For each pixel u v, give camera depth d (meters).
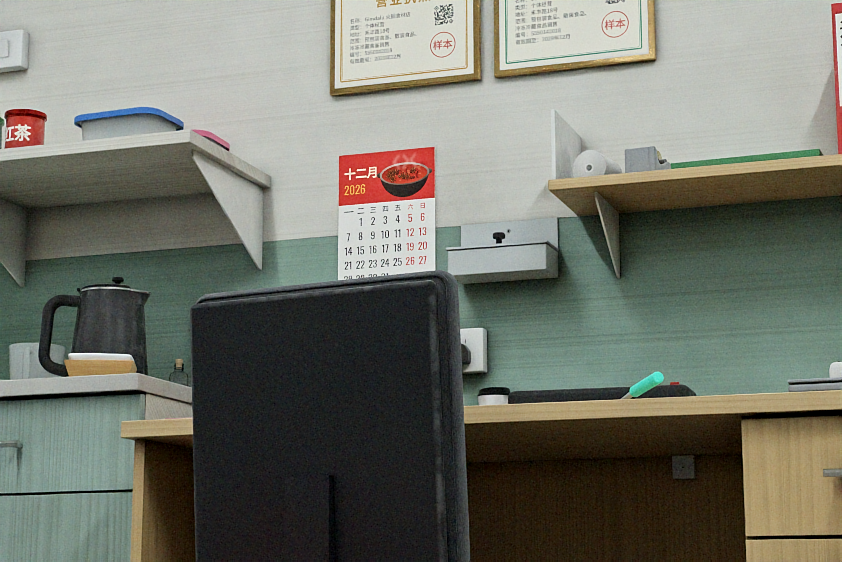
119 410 2.987
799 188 3.105
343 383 2.327
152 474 2.846
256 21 3.646
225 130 3.622
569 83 3.378
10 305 3.720
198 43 3.684
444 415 2.281
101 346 3.265
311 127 3.554
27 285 3.715
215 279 3.563
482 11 3.472
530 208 3.357
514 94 3.414
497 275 3.287
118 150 3.275
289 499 2.335
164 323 3.584
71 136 3.749
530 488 3.217
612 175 3.080
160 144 3.237
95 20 3.785
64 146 3.308
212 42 3.673
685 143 3.275
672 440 2.859
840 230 3.145
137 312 3.324
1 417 3.065
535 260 3.236
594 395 3.016
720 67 3.280
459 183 3.418
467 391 3.330
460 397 2.288
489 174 3.400
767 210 3.197
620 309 3.257
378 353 2.306
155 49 3.718
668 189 3.111
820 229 3.157
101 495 2.967
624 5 3.352
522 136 3.391
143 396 2.988
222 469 2.406
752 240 3.196
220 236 3.578
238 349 2.412
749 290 3.180
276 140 3.576
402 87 3.489
